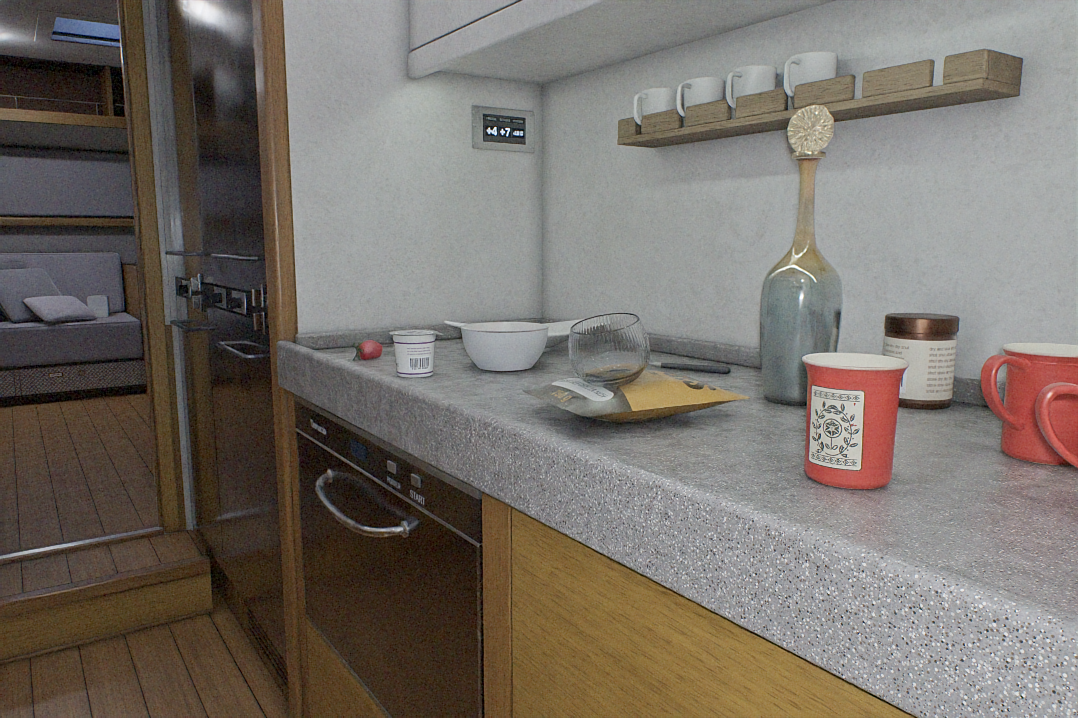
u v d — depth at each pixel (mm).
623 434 880
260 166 1573
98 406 4524
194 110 2038
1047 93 942
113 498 2904
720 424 928
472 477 909
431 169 1672
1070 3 914
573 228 1748
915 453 801
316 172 1537
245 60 1596
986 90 930
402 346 1236
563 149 1753
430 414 987
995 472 734
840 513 625
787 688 568
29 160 5004
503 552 894
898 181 1109
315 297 1568
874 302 1156
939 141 1056
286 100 1487
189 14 1985
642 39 1390
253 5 1476
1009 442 783
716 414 981
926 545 559
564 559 792
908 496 666
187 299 2337
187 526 2624
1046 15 936
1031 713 413
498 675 930
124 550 2441
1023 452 768
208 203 1990
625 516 681
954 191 1045
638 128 1424
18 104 4987
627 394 899
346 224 1584
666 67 1466
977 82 921
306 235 1542
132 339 4810
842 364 737
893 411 677
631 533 677
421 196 1668
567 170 1747
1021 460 774
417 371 1243
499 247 1792
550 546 812
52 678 2049
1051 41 934
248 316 1801
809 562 524
